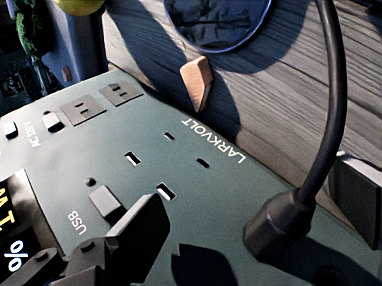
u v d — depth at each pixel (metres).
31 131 0.149
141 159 0.143
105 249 0.056
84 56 0.327
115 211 0.111
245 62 0.137
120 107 0.182
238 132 0.175
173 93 0.212
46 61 0.547
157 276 0.092
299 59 0.110
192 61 0.164
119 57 0.257
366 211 0.050
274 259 0.101
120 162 0.139
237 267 0.098
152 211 0.088
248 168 0.147
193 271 0.095
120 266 0.061
